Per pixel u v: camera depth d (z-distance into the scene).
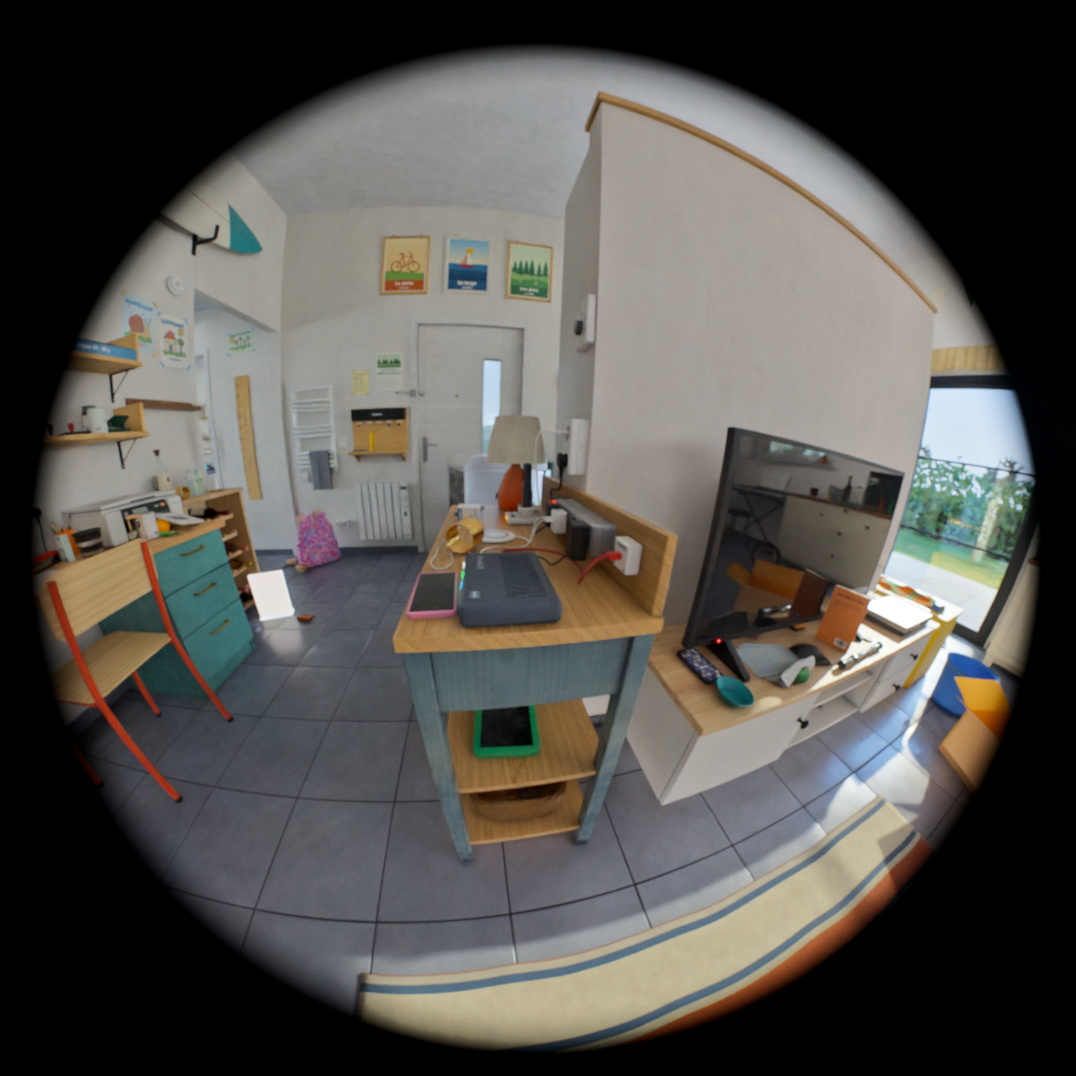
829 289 0.662
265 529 2.505
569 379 0.903
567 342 0.901
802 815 0.650
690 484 0.808
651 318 0.636
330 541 2.434
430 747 0.424
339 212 1.699
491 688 0.413
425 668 0.370
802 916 0.393
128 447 0.879
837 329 0.715
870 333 0.739
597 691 0.454
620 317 0.625
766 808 0.701
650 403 0.710
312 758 0.829
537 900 0.529
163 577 0.777
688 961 0.369
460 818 0.517
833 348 0.737
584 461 0.747
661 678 0.722
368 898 0.484
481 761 0.562
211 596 1.020
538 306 2.324
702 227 0.561
